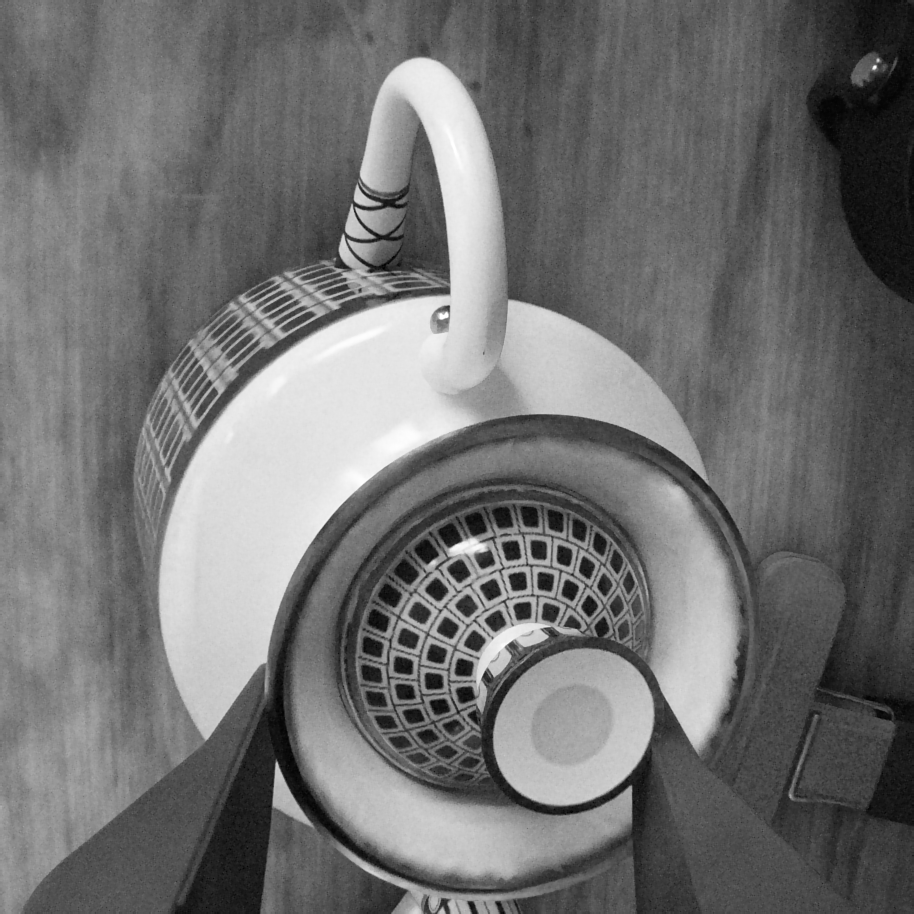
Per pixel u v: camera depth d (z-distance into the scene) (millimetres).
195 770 225
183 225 360
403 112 279
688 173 393
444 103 252
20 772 381
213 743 233
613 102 383
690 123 390
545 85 377
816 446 423
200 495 272
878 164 337
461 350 255
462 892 260
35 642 374
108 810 390
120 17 344
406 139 292
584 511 264
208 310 367
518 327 280
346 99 364
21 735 379
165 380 337
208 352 317
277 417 270
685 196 394
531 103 377
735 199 398
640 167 389
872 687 448
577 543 258
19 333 355
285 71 358
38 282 354
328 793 251
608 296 395
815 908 196
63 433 364
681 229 396
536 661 227
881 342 421
